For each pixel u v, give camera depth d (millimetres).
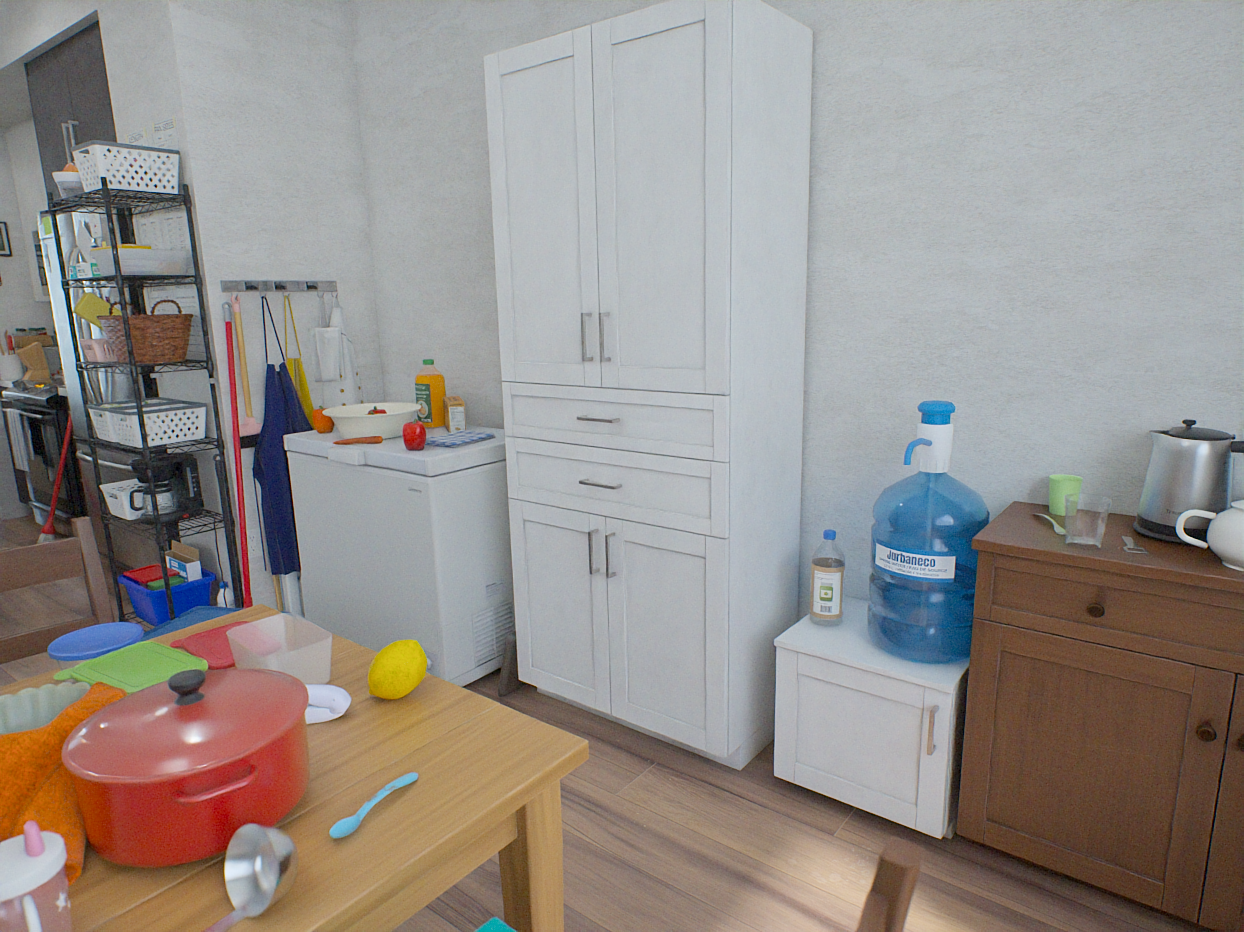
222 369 2999
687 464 2067
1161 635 1538
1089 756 1660
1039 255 1877
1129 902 1739
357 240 3382
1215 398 1721
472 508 2674
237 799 828
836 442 2279
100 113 3289
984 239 1943
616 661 2358
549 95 2131
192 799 770
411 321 3359
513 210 2288
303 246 3195
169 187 2814
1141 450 1823
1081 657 1627
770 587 2274
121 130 3112
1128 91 1716
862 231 2122
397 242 3320
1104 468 1876
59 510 4628
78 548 1516
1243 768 1489
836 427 2271
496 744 1045
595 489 2293
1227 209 1650
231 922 749
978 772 1805
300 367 3196
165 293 3136
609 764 2302
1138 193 1738
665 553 2177
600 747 2390
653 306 2050
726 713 2153
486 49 2820
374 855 840
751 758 2305
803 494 2375
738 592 2124
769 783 2194
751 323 2012
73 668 1113
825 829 2000
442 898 1799
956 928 1680
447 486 2577
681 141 1911
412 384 3434
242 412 3078
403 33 3066
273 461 3103
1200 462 1585
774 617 2317
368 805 902
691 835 1990
